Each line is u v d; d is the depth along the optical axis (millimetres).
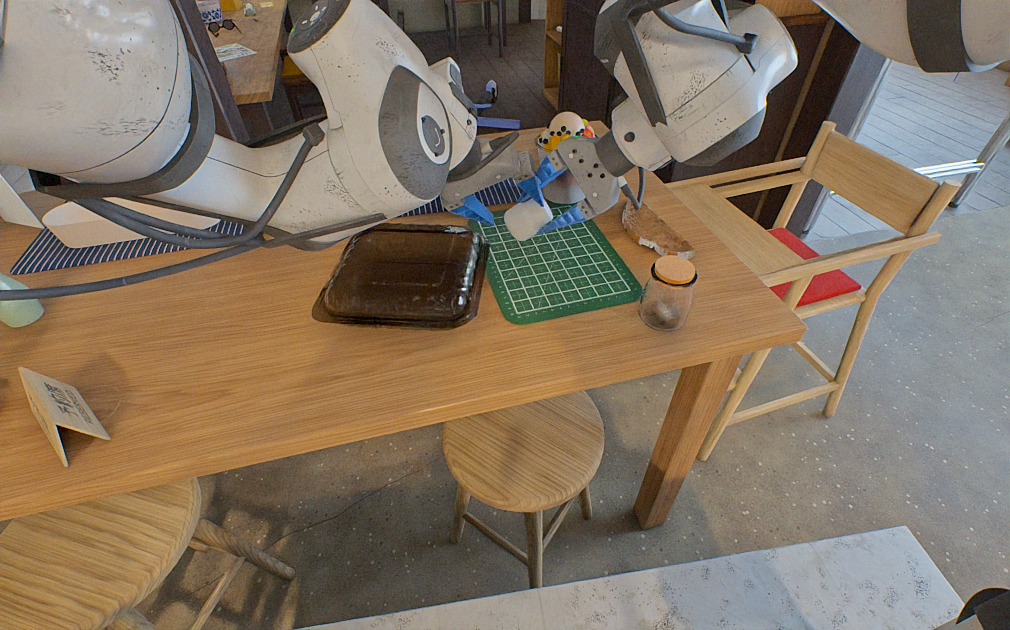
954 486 1244
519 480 811
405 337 672
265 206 389
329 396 600
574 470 822
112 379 626
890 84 3377
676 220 874
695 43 402
